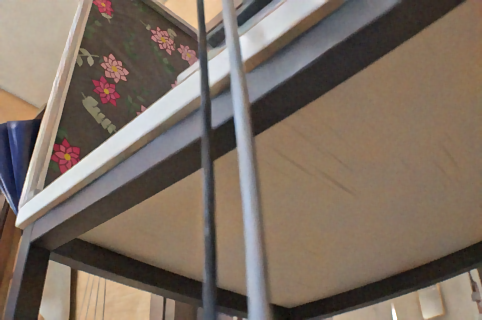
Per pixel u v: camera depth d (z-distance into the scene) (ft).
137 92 2.834
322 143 1.195
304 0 0.893
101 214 1.386
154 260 1.935
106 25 3.001
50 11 8.124
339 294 2.248
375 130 1.135
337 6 0.844
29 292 1.519
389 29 0.749
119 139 1.328
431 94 1.008
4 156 6.942
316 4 0.852
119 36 3.035
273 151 1.238
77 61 2.602
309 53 0.852
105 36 2.925
